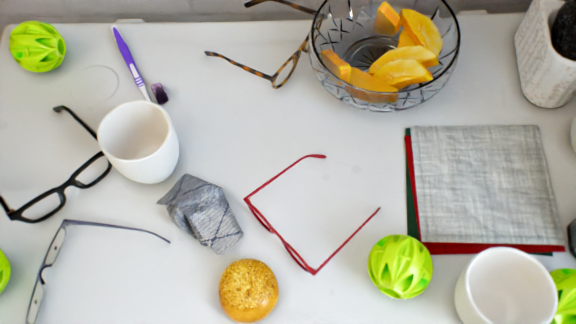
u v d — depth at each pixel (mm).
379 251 624
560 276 605
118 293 674
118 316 661
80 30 876
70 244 706
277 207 720
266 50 846
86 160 763
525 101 785
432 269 621
